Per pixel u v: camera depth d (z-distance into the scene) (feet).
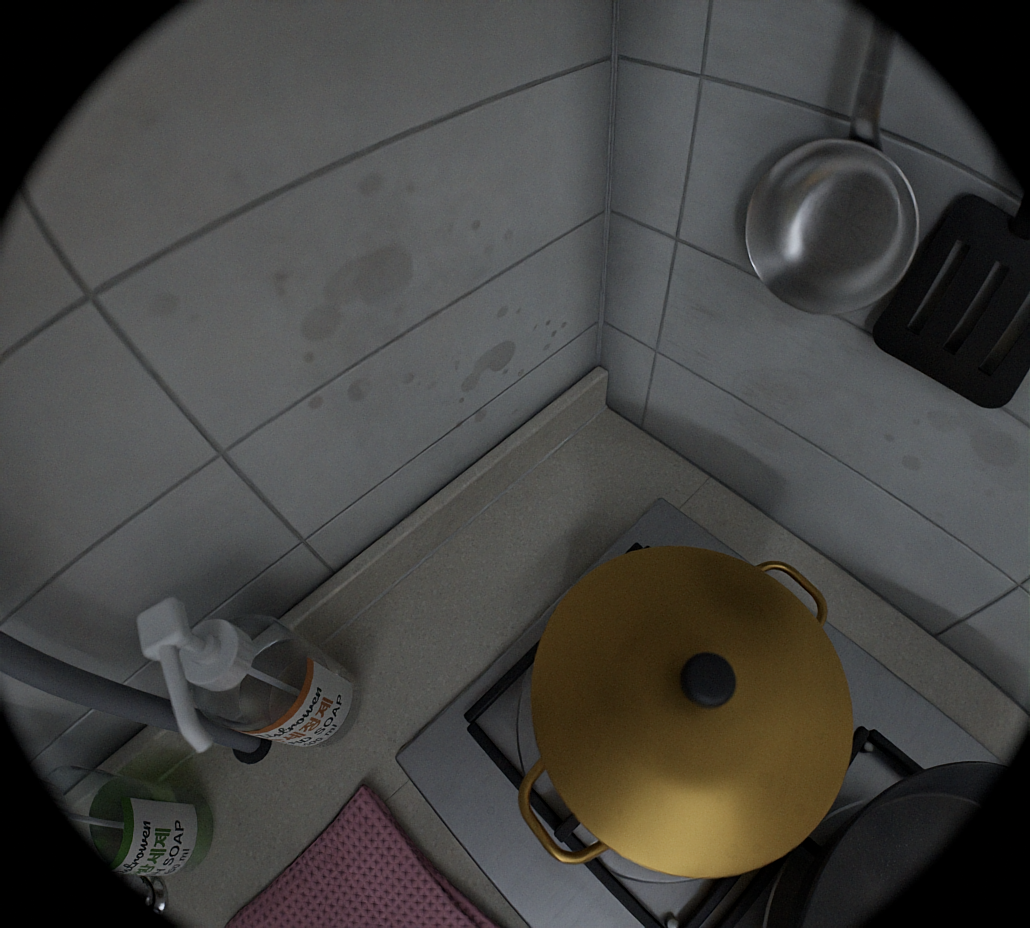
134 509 0.747
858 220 0.741
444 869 0.973
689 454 1.497
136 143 0.487
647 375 1.420
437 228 0.860
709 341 1.174
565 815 0.998
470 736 1.107
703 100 0.823
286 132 0.599
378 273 0.830
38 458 0.594
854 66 0.612
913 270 0.712
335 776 1.092
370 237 0.780
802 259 0.827
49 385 0.560
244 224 0.633
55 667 0.646
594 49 0.847
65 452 0.620
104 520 0.717
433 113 0.724
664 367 1.347
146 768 1.033
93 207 0.492
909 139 0.623
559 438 1.558
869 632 1.177
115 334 0.591
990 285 0.653
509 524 1.439
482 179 0.863
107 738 0.961
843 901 0.737
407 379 1.023
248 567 1.005
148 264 0.578
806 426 1.105
